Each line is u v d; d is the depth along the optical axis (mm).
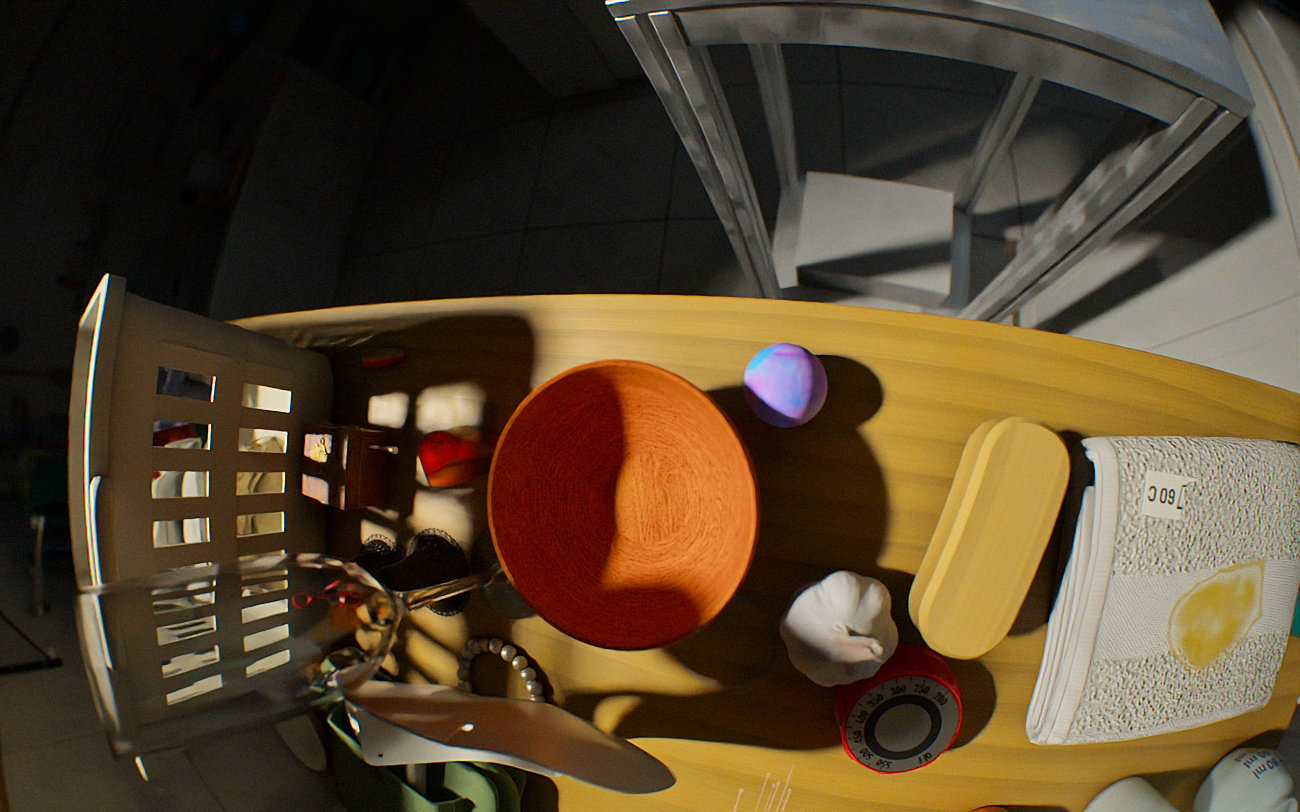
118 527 163
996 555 135
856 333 195
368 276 1632
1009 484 134
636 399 207
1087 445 135
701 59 286
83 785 160
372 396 318
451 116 1523
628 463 227
